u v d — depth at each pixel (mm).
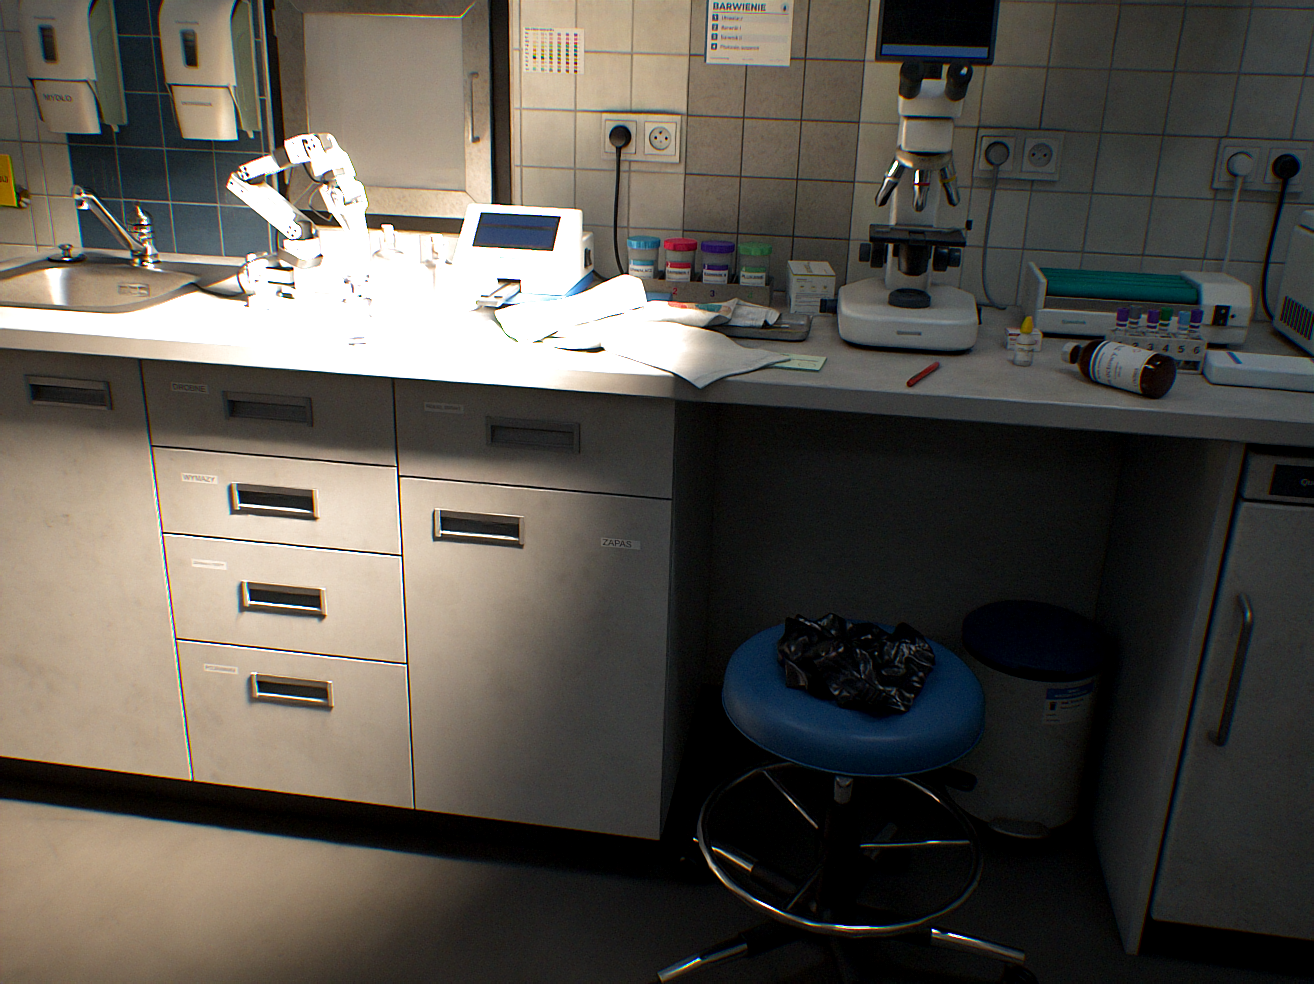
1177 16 1957
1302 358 1728
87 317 1872
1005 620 2145
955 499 2308
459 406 1778
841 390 1636
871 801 2281
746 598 2451
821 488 2344
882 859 2077
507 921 1946
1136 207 2067
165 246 2382
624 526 1802
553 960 1868
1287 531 1629
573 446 1775
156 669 2034
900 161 1808
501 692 1938
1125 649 2081
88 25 2164
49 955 1847
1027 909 2010
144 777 2210
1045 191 2084
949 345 1791
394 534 1870
